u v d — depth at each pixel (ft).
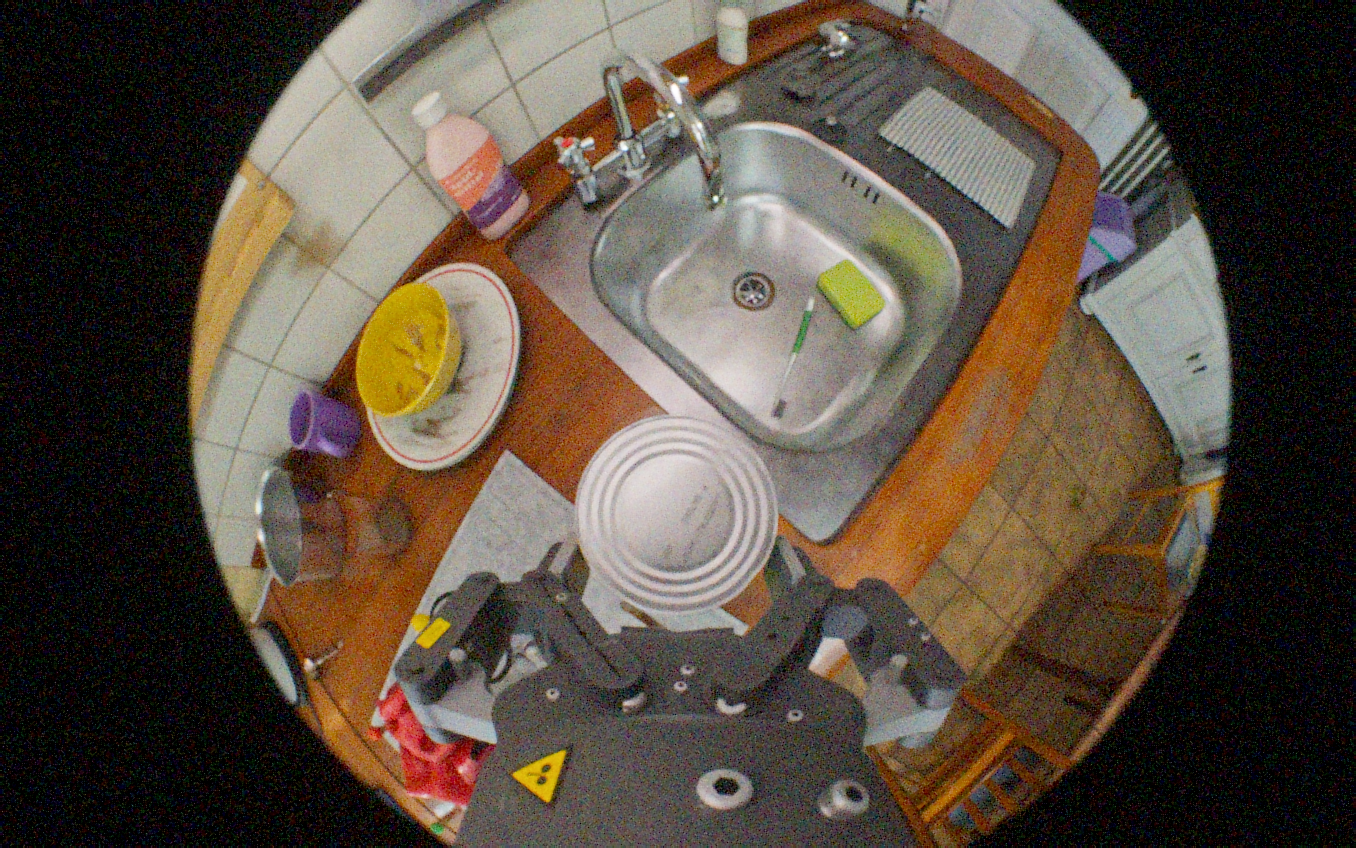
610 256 1.710
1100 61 1.695
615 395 1.368
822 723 0.214
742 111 1.724
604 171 1.514
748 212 2.173
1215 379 2.424
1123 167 3.121
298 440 1.103
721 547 0.484
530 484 1.298
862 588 0.391
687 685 0.259
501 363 1.328
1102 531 3.759
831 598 0.402
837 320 2.007
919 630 0.304
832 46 1.704
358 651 1.140
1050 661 2.731
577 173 1.407
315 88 0.529
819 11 1.955
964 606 3.760
